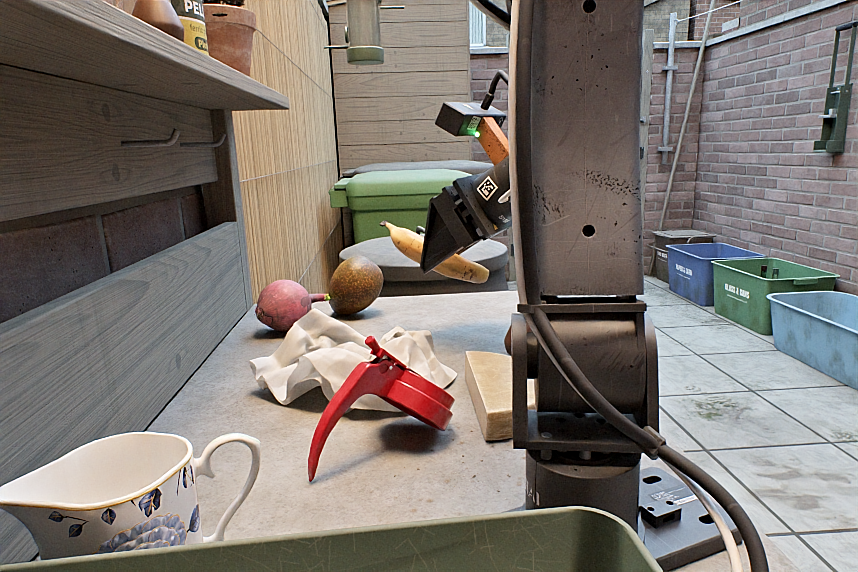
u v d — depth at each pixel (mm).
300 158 1779
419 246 708
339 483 429
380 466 449
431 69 3044
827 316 3133
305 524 383
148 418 532
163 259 584
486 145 651
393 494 413
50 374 386
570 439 320
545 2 317
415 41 3009
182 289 632
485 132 647
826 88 3302
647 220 4760
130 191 563
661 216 4705
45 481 298
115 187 533
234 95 641
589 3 318
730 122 4212
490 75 4413
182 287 632
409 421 521
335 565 242
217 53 691
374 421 524
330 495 414
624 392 311
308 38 2122
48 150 432
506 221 669
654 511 354
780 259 3681
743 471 1972
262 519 390
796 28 3514
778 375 2741
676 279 4199
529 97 296
